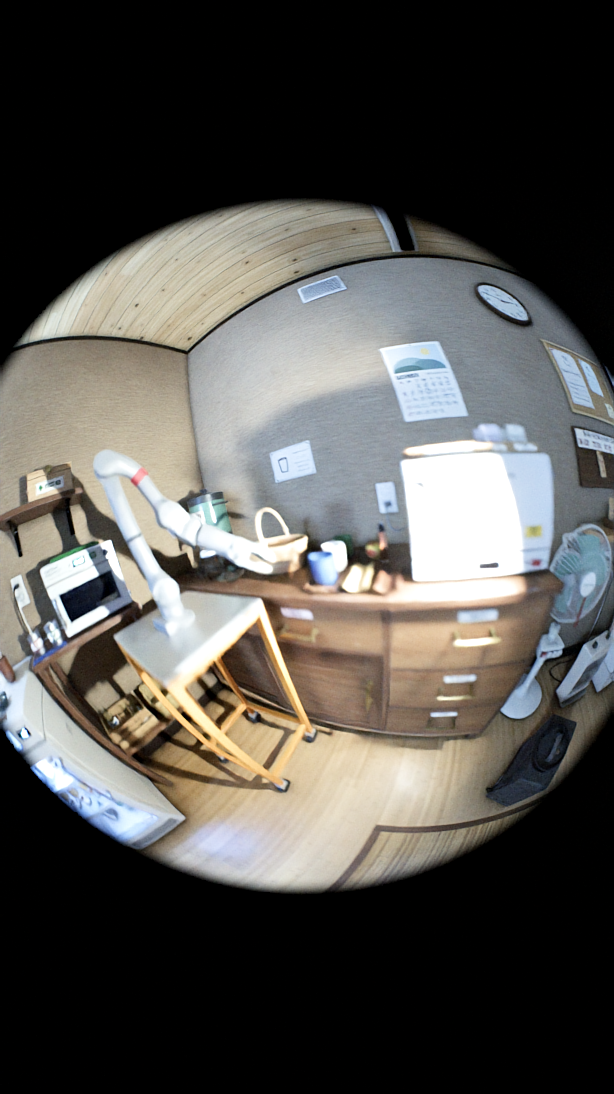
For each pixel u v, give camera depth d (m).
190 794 0.377
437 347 0.463
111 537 0.720
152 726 0.522
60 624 0.432
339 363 0.672
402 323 0.472
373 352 0.593
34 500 0.293
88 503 0.609
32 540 0.349
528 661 0.303
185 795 0.362
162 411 0.914
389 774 0.464
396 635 0.481
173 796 0.330
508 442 0.284
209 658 0.377
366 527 0.873
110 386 0.573
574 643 0.395
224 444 1.062
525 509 0.293
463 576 0.414
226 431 1.029
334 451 0.828
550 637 0.384
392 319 0.479
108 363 0.497
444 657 0.434
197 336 0.831
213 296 0.504
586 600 0.212
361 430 0.749
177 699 0.282
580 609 0.228
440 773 0.366
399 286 0.352
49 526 0.431
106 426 0.629
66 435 0.439
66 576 0.383
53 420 0.344
